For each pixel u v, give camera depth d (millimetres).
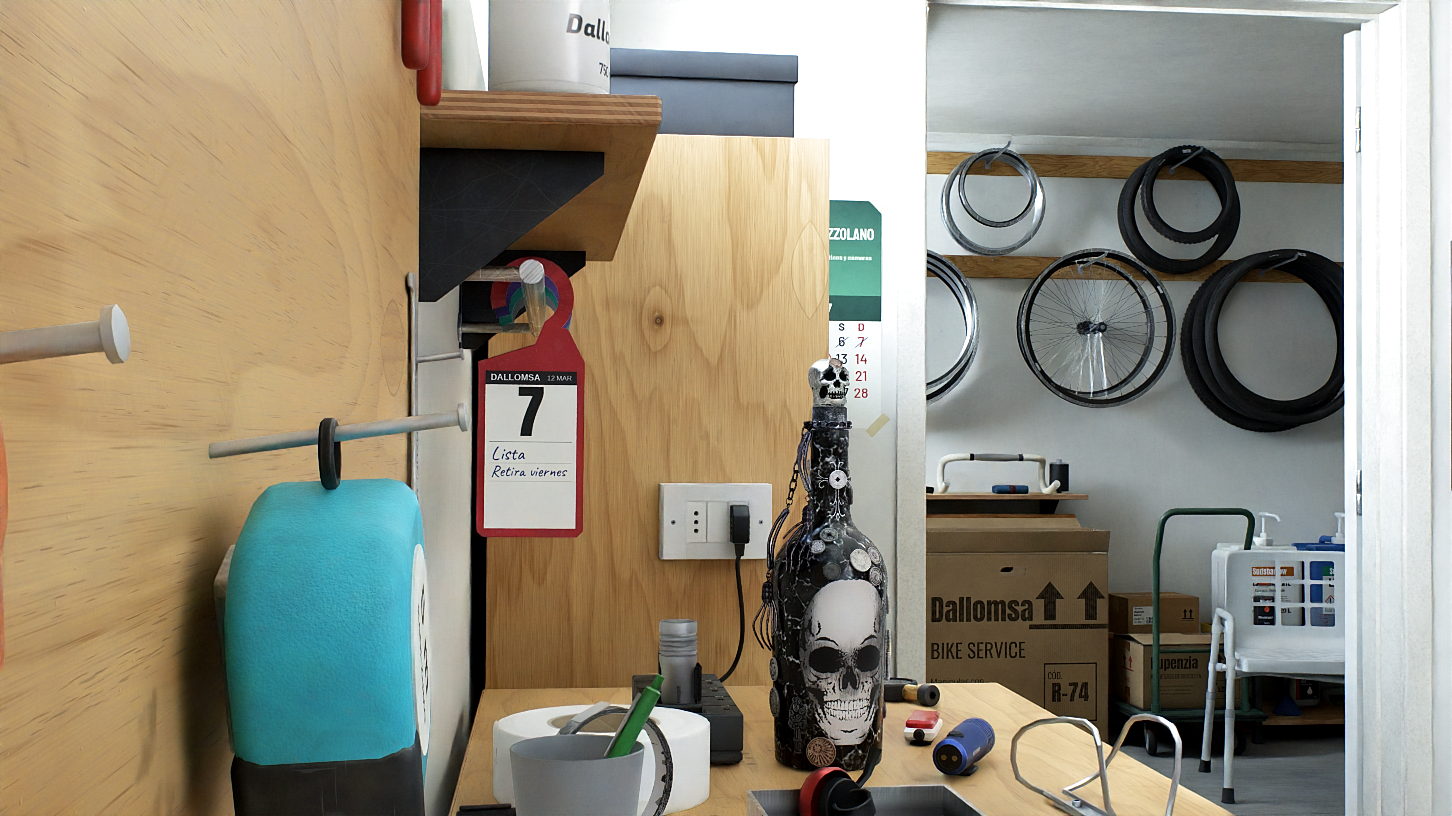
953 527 6106
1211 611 6557
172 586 295
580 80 944
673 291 1763
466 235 985
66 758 231
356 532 309
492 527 1043
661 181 1764
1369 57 3285
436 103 786
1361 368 3372
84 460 239
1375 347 3254
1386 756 3220
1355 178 3376
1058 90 5638
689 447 1763
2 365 203
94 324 160
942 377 6165
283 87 413
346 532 308
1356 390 3369
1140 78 5444
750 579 1768
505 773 1119
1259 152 6613
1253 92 5656
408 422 330
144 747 275
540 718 1173
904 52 3064
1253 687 6049
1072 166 6499
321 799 303
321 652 296
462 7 1528
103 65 248
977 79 5471
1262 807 4997
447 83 1320
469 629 1739
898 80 3062
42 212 219
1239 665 5125
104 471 250
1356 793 3355
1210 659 5460
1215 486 6568
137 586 270
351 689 298
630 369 1757
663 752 1021
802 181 1782
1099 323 6235
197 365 315
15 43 207
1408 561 3161
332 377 509
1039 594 5909
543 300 1142
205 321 322
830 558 1243
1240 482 6580
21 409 210
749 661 1766
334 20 508
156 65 281
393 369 704
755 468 1770
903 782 1208
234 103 350
